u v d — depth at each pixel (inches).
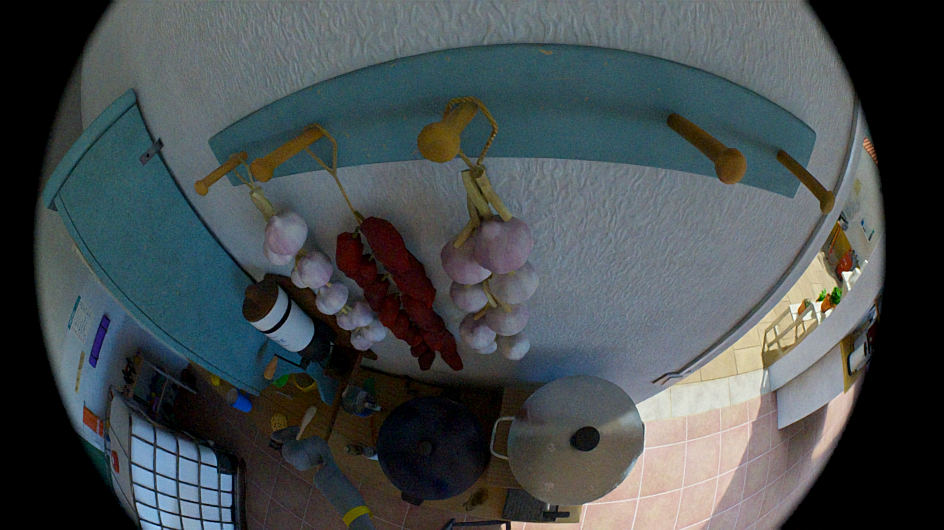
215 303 17.42
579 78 5.03
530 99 5.77
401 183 9.69
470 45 5.63
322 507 41.37
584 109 5.57
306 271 11.98
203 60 5.85
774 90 2.76
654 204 7.70
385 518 40.63
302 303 20.69
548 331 15.91
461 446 21.25
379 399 33.82
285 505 39.64
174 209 12.94
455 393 26.77
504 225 7.59
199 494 21.74
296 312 18.76
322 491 12.66
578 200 8.51
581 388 14.94
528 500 21.24
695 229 7.79
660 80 4.30
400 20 5.30
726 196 6.29
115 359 29.78
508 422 22.39
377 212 11.14
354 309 16.71
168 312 12.21
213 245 17.35
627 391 24.83
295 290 18.79
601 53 4.41
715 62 3.57
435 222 10.85
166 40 4.23
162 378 48.99
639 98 4.86
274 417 31.19
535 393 15.73
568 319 14.37
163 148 10.52
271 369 20.48
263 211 10.30
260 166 5.36
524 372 23.18
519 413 14.97
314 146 8.10
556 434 12.92
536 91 5.57
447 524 35.54
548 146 6.60
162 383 49.29
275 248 10.04
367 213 11.32
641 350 16.02
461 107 5.37
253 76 6.76
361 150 7.94
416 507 43.05
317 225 12.84
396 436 22.54
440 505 22.49
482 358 22.06
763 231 6.36
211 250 17.14
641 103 4.93
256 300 16.13
